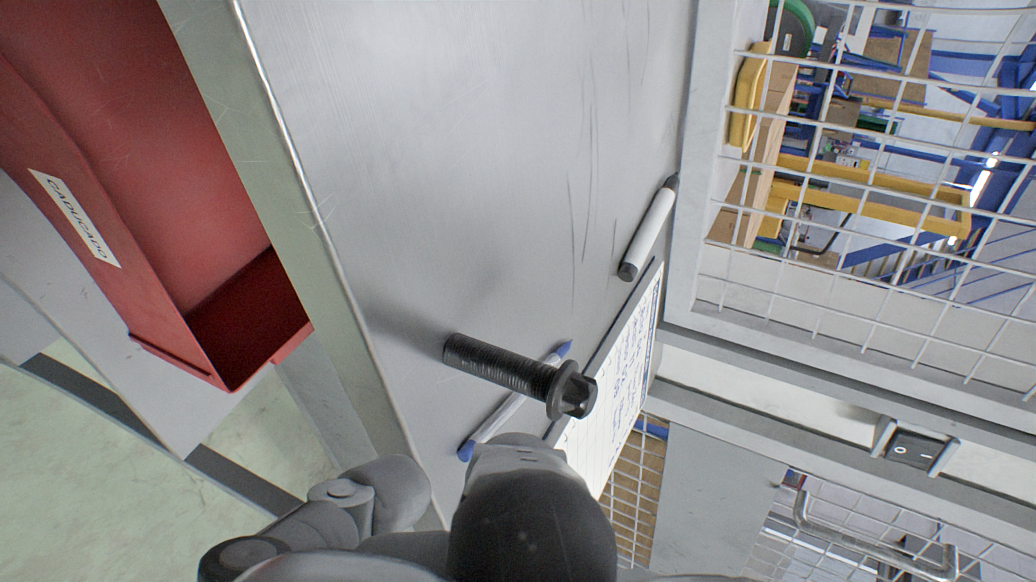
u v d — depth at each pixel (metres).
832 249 10.056
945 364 0.634
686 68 0.511
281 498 0.696
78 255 0.549
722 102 0.517
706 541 1.035
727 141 0.803
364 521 0.123
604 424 0.566
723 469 0.867
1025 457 0.600
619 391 0.585
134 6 0.541
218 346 0.650
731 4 0.461
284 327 0.666
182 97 0.606
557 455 0.096
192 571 1.438
